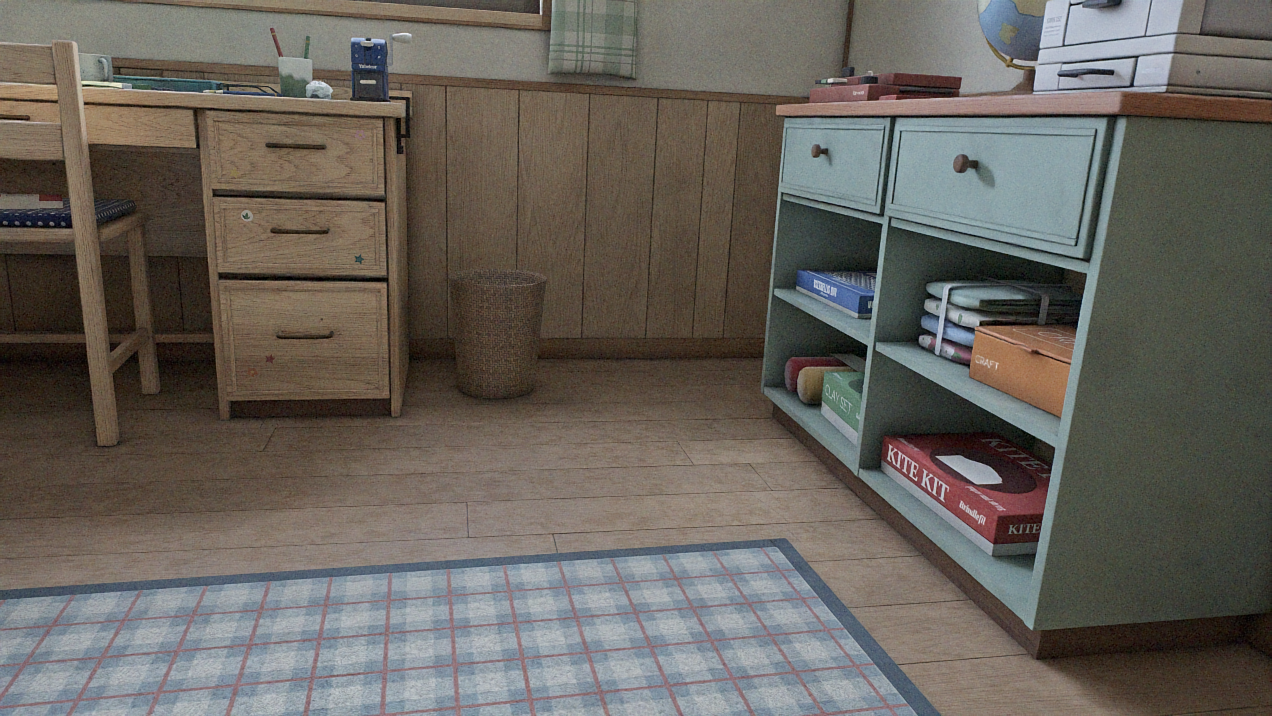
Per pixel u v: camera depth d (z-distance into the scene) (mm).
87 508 1611
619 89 2609
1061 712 1163
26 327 2467
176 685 1123
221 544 1503
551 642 1255
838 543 1616
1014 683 1221
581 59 2490
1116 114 1064
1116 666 1273
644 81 2624
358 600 1340
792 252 2215
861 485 1818
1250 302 1163
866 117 1705
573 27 2455
